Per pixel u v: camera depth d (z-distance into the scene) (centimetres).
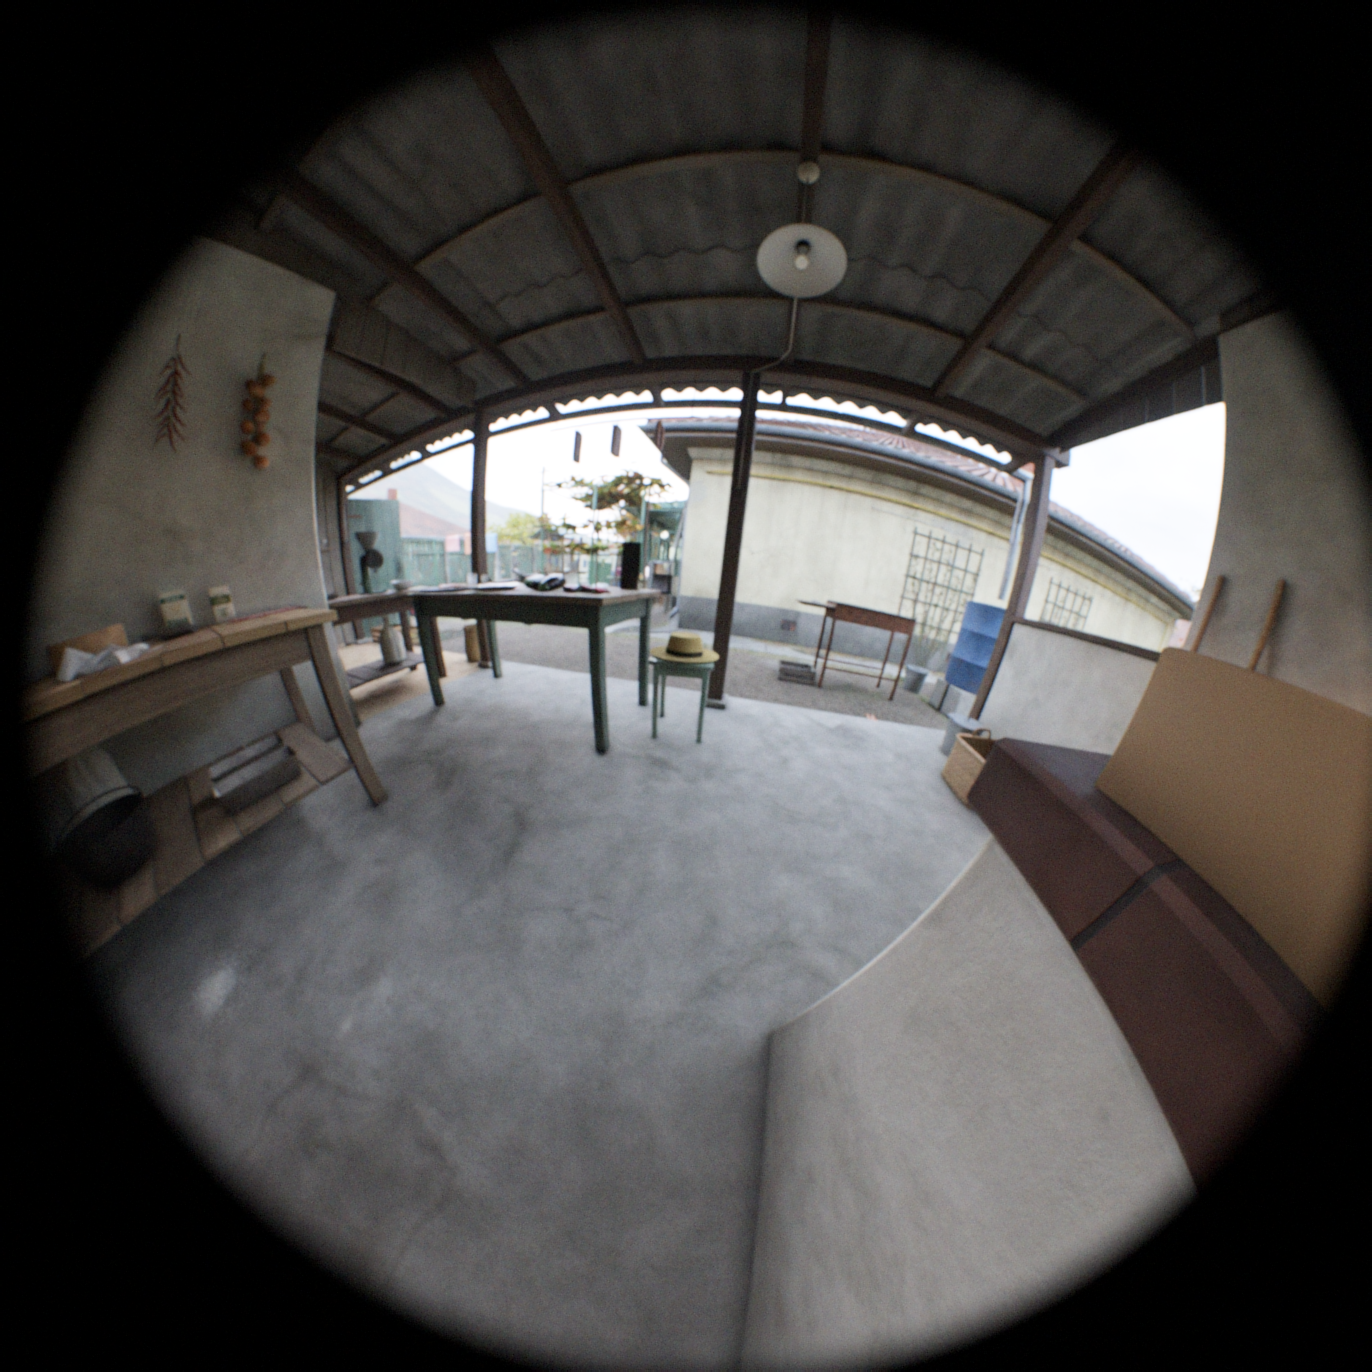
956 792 127.0
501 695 179.1
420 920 48.5
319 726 89.0
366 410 113.1
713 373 123.6
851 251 49.1
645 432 312.7
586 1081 30.2
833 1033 23.5
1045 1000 6.6
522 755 125.2
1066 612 329.8
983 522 320.8
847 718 208.5
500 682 198.8
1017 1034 6.8
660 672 142.9
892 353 97.5
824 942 64.1
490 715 153.1
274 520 49.5
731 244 55.2
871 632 420.3
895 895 77.0
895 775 143.3
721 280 75.5
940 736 194.2
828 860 91.7
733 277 71.9
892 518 351.3
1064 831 8.9
